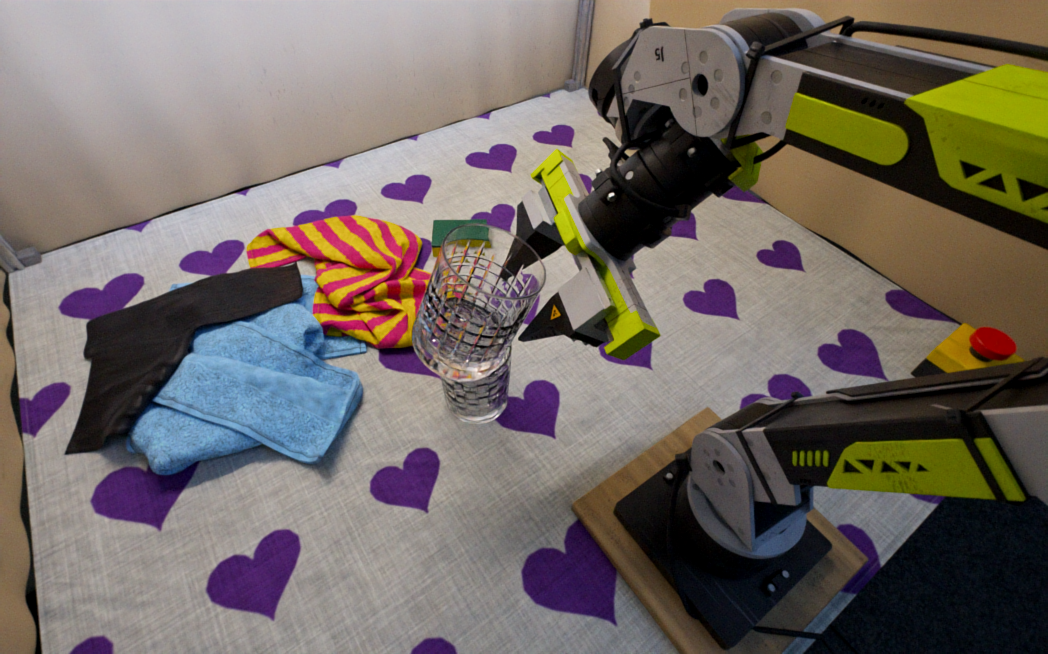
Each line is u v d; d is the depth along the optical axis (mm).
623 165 365
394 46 854
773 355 659
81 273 723
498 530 509
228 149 810
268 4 717
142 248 759
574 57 1073
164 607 459
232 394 557
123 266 734
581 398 610
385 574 481
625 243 370
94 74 660
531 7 954
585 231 367
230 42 719
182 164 782
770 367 646
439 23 873
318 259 737
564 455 563
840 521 523
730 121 277
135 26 652
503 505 526
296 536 501
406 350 650
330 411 577
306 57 786
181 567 481
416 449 563
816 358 657
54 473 536
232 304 664
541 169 447
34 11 594
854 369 647
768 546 412
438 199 852
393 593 471
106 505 516
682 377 633
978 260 654
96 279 717
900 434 255
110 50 653
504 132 993
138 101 703
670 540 445
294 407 568
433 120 979
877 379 638
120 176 744
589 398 611
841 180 752
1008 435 216
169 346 585
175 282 716
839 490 544
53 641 441
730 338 675
